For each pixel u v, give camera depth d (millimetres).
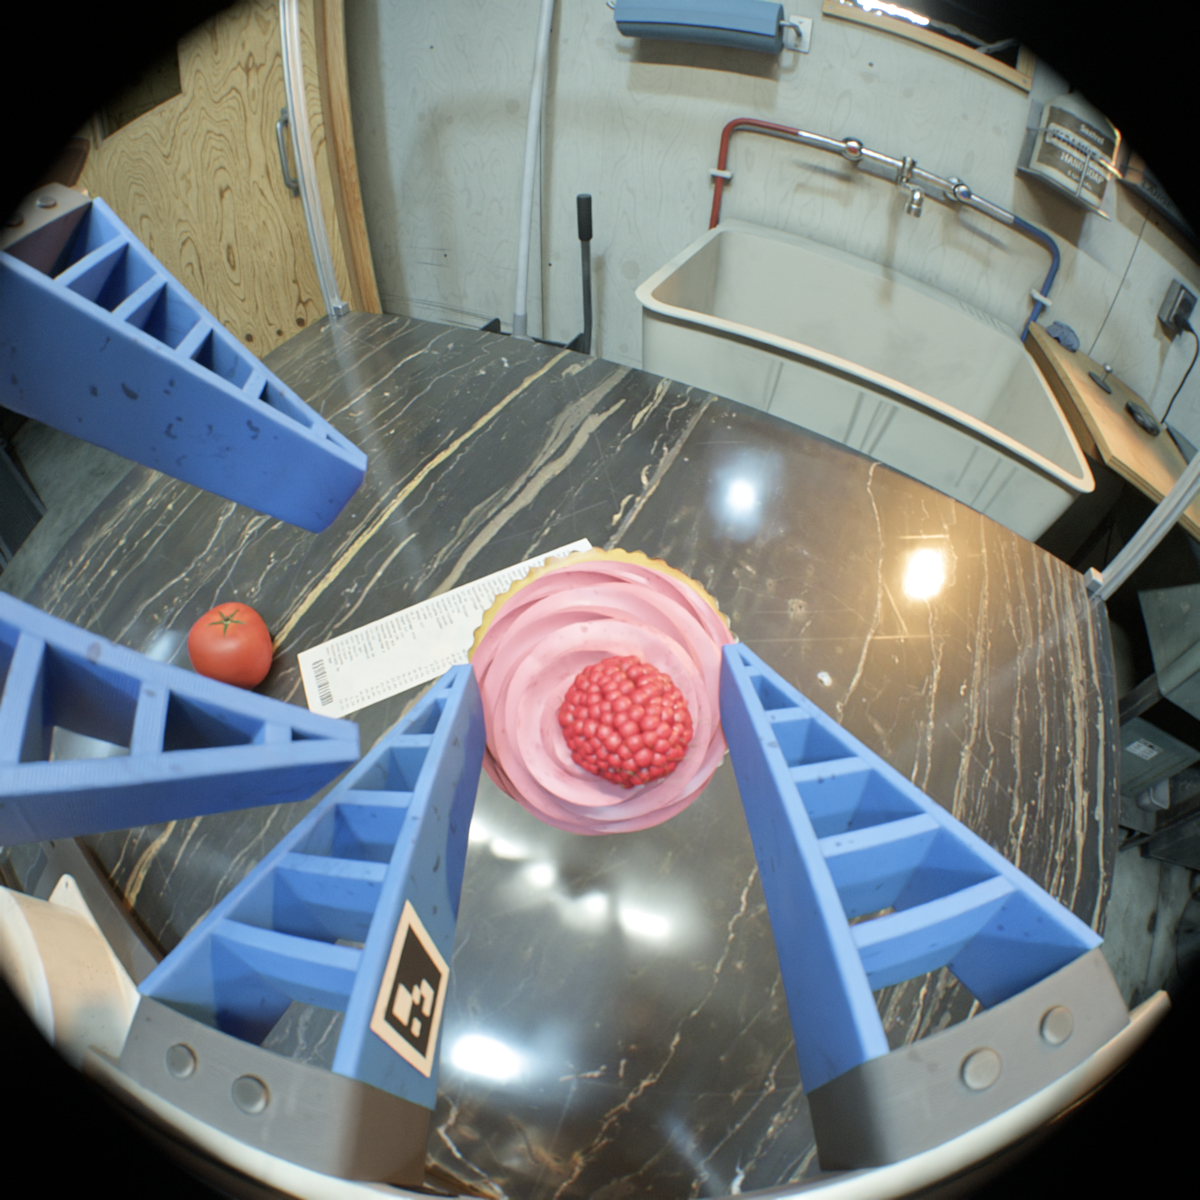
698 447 476
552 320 1188
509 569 387
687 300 691
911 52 373
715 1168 160
